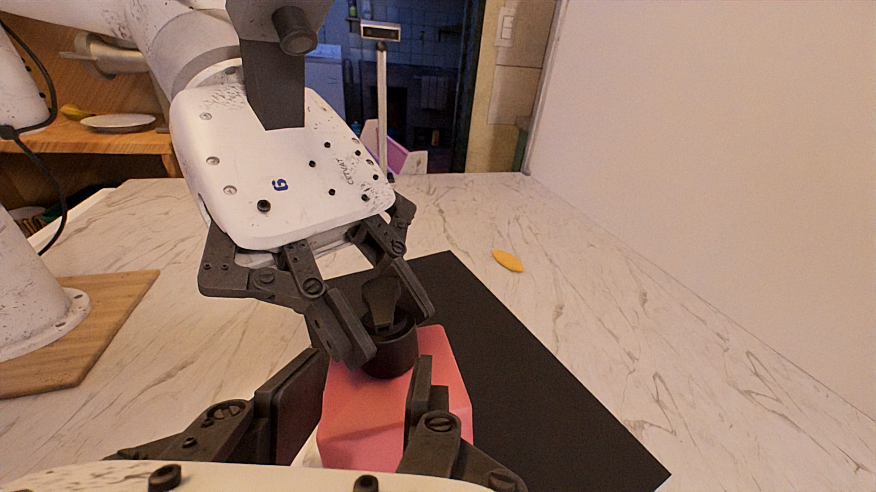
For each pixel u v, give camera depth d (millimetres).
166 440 85
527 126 1279
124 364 381
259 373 384
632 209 704
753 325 509
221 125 165
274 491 55
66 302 415
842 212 409
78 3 176
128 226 626
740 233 515
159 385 362
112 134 832
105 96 994
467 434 166
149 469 60
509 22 1157
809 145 433
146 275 498
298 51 149
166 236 608
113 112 1012
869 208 389
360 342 155
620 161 725
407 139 3913
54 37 902
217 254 151
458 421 91
